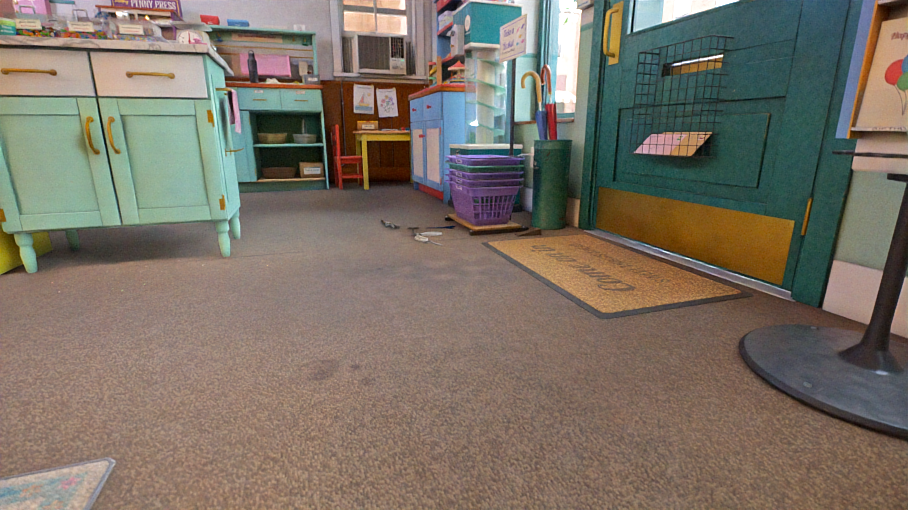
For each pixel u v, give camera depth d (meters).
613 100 1.995
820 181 1.199
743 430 0.725
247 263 1.679
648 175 1.841
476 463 0.655
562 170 2.194
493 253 1.820
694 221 1.632
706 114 1.557
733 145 1.461
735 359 0.957
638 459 0.662
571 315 1.194
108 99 1.485
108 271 1.580
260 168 4.089
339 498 0.591
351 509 0.574
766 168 1.370
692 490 0.603
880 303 0.839
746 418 0.756
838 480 0.616
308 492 0.601
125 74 1.485
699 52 1.547
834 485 0.608
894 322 1.069
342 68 4.259
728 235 1.503
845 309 1.169
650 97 1.783
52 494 0.585
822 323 1.138
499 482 0.619
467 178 2.108
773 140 1.342
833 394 0.787
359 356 0.974
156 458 0.662
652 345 1.022
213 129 1.614
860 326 1.118
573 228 2.305
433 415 0.768
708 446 0.688
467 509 0.574
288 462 0.656
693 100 1.476
